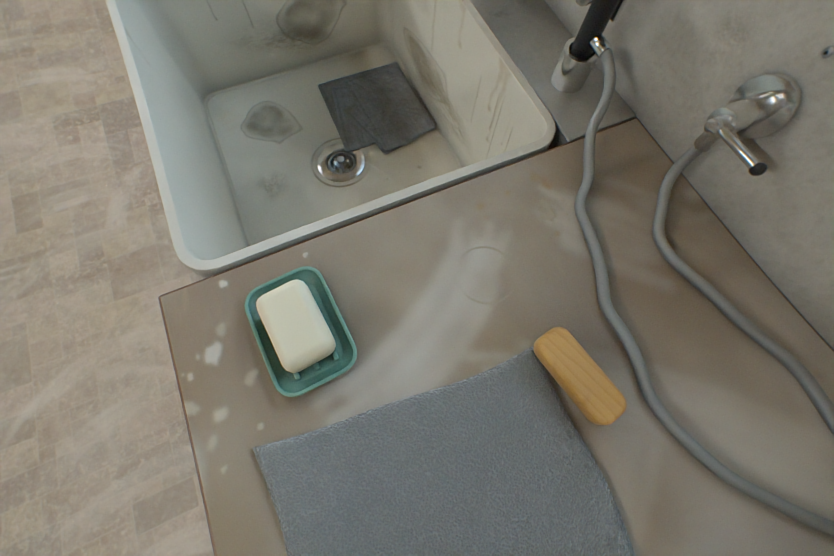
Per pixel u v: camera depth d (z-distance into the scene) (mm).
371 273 402
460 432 345
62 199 1446
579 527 321
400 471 333
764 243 402
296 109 825
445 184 441
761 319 392
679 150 448
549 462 337
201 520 1095
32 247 1376
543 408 353
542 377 363
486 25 528
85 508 1103
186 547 1073
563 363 339
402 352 374
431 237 417
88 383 1219
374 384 363
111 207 1439
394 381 364
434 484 331
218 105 825
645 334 384
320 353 338
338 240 414
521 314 389
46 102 1599
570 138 468
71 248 1378
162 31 689
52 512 1100
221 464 336
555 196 439
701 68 395
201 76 792
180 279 1345
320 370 361
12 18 1747
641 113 476
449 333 381
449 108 723
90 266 1356
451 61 644
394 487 329
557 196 439
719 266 412
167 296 389
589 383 333
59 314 1294
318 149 789
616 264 411
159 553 1068
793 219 371
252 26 749
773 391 368
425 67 757
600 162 457
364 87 845
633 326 387
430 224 423
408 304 391
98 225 1412
